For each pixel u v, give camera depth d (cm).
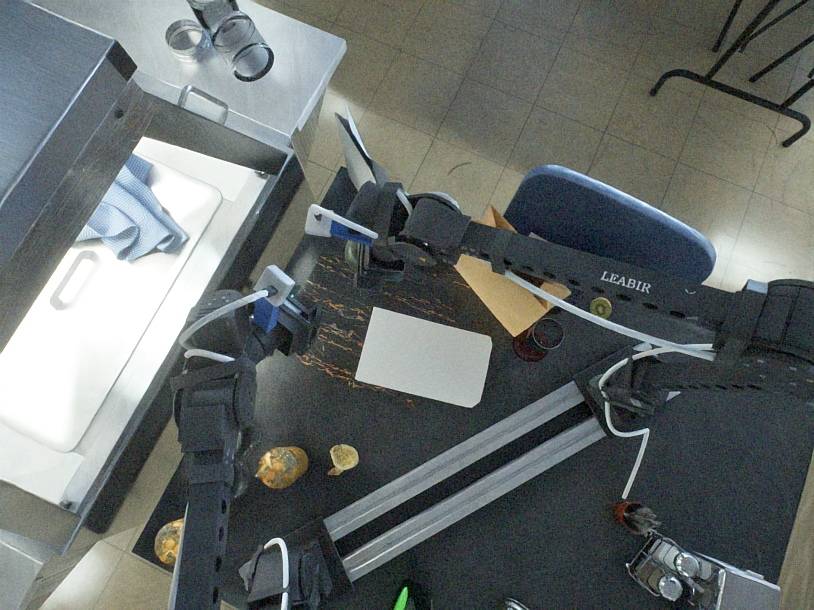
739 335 46.3
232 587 96.5
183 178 96.3
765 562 97.5
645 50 208.6
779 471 101.2
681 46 209.0
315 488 100.5
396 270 78.9
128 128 57.0
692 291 50.4
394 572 97.1
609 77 205.8
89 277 92.4
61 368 88.7
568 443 99.2
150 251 93.6
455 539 98.4
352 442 102.4
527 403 104.2
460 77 205.8
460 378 102.0
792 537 98.2
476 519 99.2
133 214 92.2
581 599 96.0
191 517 51.7
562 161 197.4
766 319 46.0
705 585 87.7
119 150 57.2
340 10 213.0
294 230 116.1
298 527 98.9
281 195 101.6
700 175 196.1
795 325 44.9
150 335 90.2
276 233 107.3
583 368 105.8
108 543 166.7
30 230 50.8
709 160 197.5
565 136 199.9
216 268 90.7
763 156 197.8
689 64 207.1
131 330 90.3
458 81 205.4
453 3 213.8
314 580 83.4
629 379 81.1
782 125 200.8
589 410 103.8
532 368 105.8
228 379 59.0
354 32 210.6
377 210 66.9
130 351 89.0
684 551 93.0
